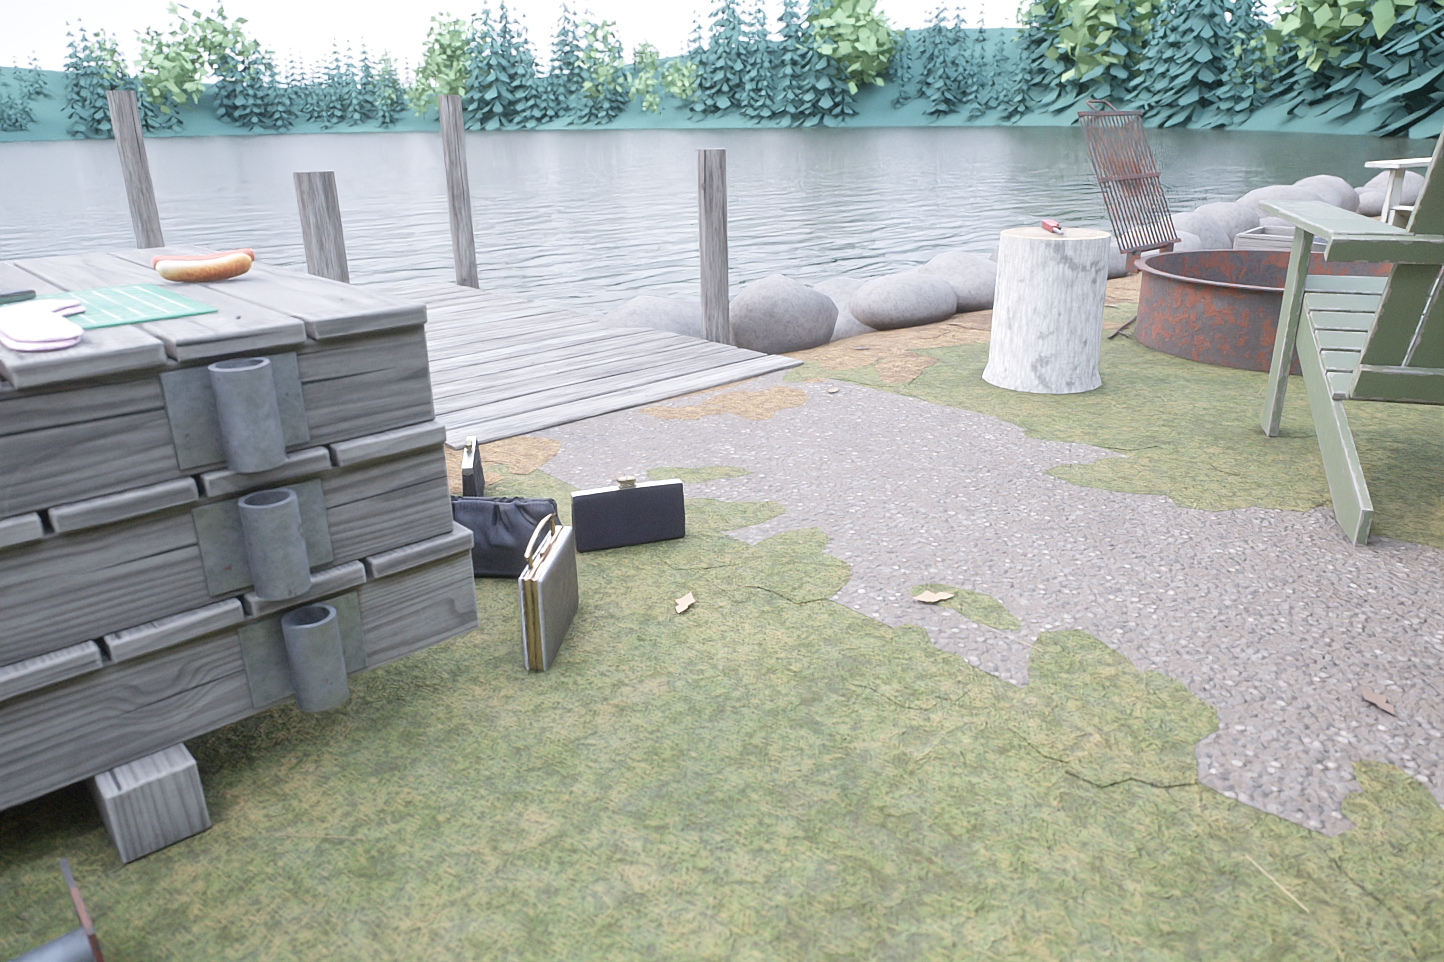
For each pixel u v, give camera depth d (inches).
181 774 41.94
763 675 54.79
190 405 40.72
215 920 38.41
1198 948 36.36
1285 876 39.69
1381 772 45.66
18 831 43.41
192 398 40.71
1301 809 43.43
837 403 105.96
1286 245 174.34
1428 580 64.21
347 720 51.26
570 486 83.45
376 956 36.66
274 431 41.19
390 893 39.67
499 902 39.14
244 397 39.93
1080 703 51.52
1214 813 43.36
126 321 42.37
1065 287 105.08
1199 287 119.19
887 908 38.52
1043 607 61.67
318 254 96.84
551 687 53.97
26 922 38.39
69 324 39.77
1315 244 150.59
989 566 67.37
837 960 36.18
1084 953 36.26
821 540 71.87
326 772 47.16
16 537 37.28
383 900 39.31
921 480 83.35
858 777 46.20
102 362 37.87
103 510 39.06
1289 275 90.26
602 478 85.07
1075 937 36.98
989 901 38.76
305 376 43.82
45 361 36.59
